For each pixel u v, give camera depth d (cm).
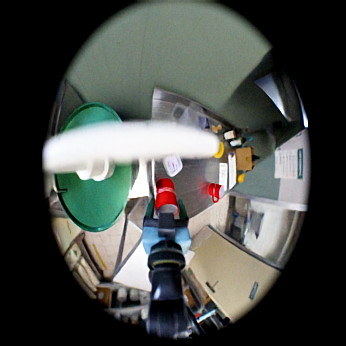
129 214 87.0
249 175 88.4
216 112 48.8
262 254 104.9
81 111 8.9
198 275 74.3
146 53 14.1
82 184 10.2
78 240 34.8
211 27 6.8
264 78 11.9
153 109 33.4
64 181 6.6
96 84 14.7
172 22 6.8
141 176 56.1
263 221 137.2
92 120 11.3
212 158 53.4
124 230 62.9
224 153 62.7
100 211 12.5
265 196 62.2
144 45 11.5
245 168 69.0
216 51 13.3
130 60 14.3
